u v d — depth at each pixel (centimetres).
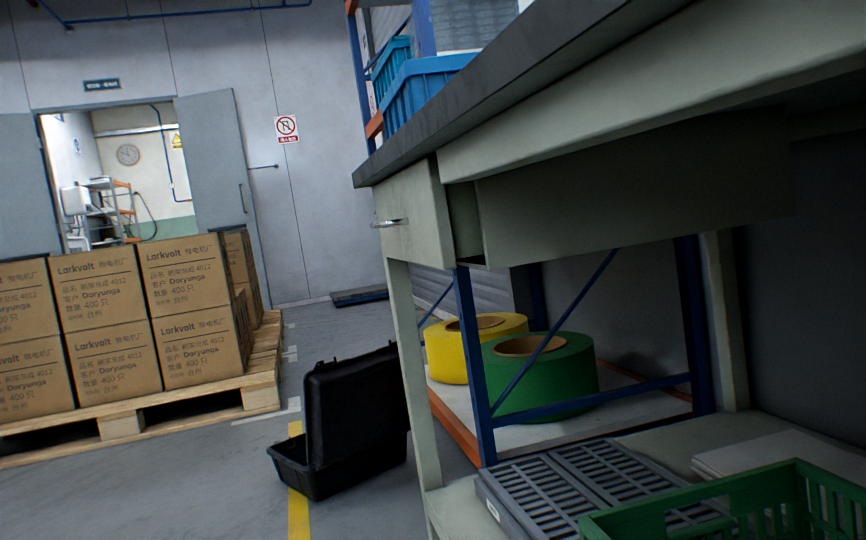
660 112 26.6
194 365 241.1
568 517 90.7
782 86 22.8
